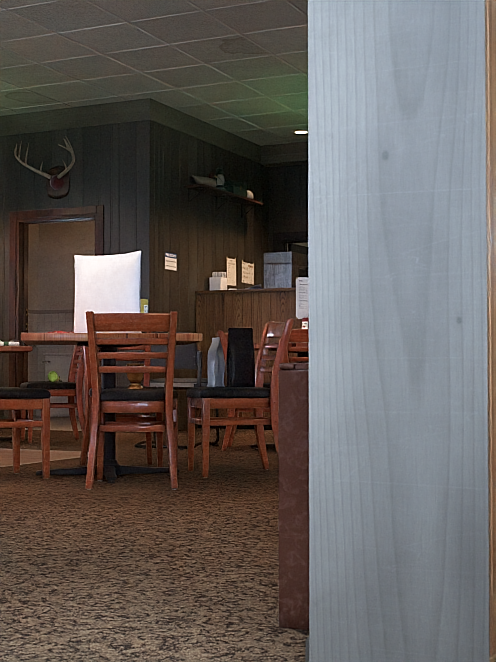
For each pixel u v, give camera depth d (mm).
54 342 5881
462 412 1764
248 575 3119
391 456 1812
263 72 9459
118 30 8285
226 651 2275
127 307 5685
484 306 1754
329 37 1878
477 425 1754
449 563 1767
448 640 1764
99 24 8141
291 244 12754
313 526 1866
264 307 10776
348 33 1864
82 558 3403
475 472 1753
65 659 2213
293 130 11736
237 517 4349
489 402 1759
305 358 7388
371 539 1822
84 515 4412
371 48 1846
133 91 10096
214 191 11146
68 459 7191
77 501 4884
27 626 2499
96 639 2378
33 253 14380
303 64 9209
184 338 5654
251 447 8023
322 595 1856
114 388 5719
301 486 2472
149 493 5199
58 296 14329
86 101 10472
